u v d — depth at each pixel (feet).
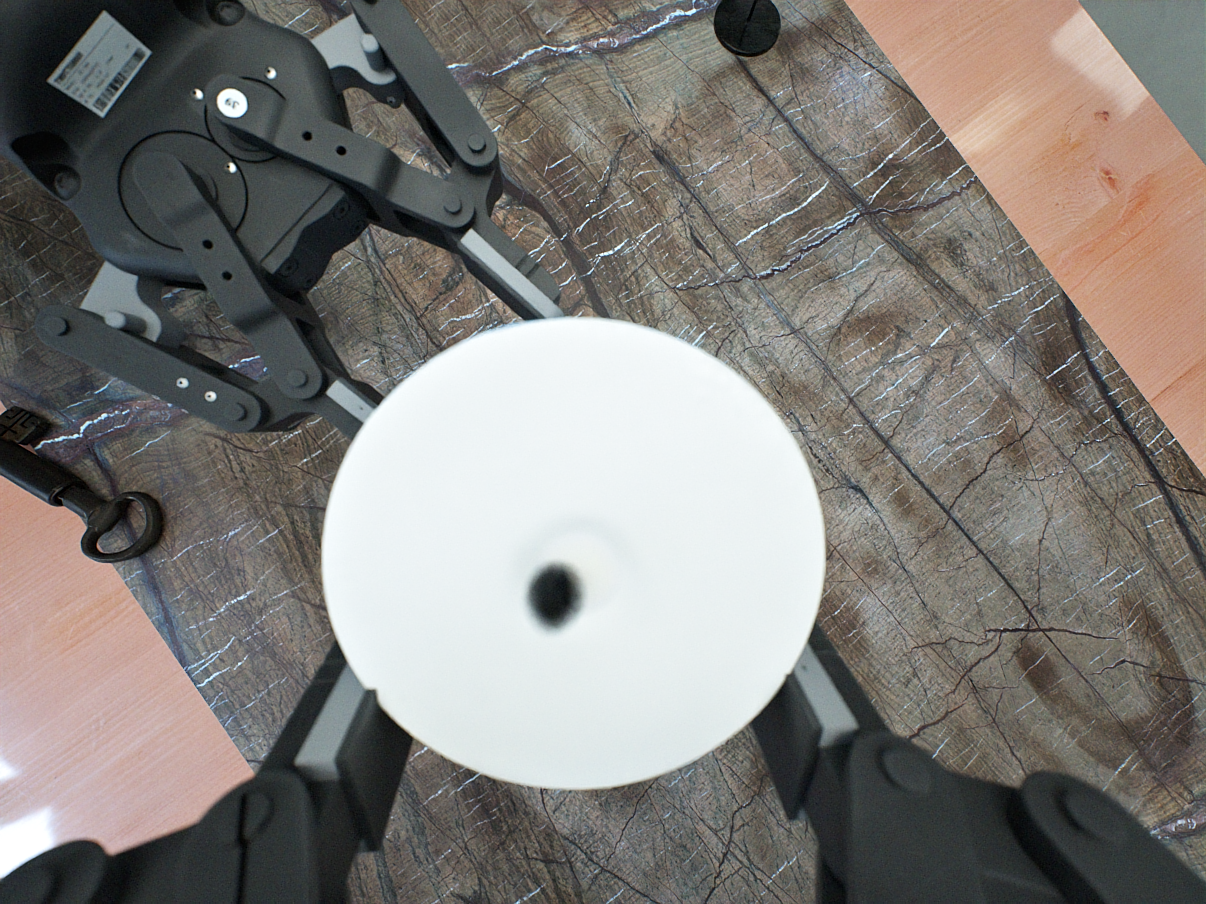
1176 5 2.013
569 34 1.279
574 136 1.260
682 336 1.238
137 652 1.131
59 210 1.182
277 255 0.427
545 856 1.137
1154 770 1.223
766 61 1.302
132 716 1.121
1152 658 1.243
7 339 1.155
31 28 0.328
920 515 1.238
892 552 1.228
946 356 1.271
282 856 0.166
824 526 1.223
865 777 0.190
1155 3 2.055
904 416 1.254
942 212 1.298
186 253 0.396
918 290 1.279
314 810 0.191
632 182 1.260
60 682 1.118
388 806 0.243
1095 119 1.349
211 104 0.385
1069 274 1.314
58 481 1.079
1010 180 1.324
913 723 1.201
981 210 1.304
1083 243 1.322
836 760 0.212
